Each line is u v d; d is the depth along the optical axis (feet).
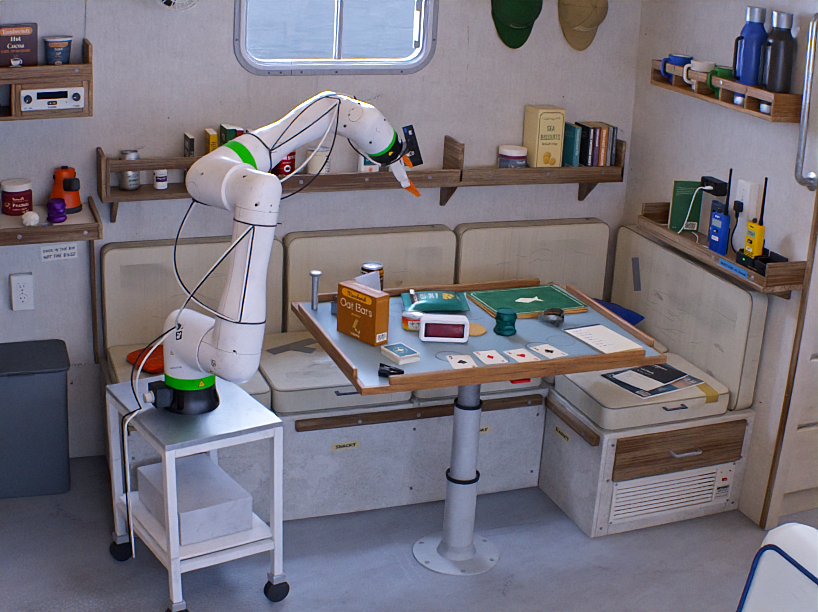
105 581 10.244
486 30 12.719
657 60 12.424
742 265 11.297
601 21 12.855
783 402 11.308
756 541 11.491
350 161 12.658
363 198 12.852
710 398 11.513
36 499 11.599
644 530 11.698
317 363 11.788
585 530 11.610
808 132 10.673
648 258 13.112
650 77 13.280
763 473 11.722
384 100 12.568
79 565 10.463
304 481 11.532
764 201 11.044
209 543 9.714
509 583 10.657
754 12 10.873
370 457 11.713
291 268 12.501
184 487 9.970
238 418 9.594
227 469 11.184
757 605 4.216
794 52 10.739
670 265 12.690
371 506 11.909
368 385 9.051
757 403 11.779
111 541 10.940
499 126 13.156
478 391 10.532
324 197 12.685
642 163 13.623
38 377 11.212
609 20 13.215
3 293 11.723
